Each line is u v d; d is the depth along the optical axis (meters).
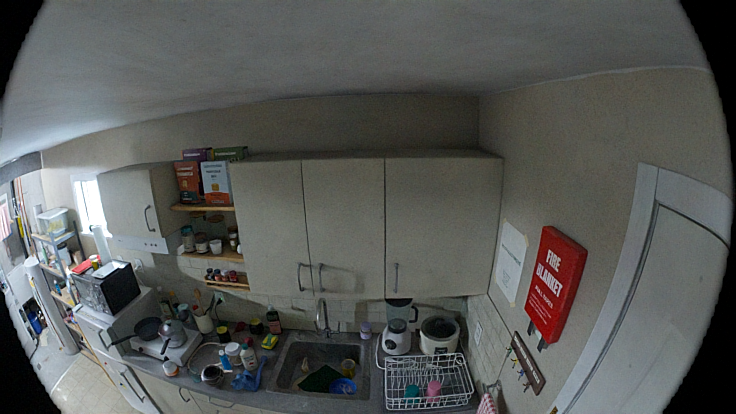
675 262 0.250
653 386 0.200
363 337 1.547
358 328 1.624
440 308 1.556
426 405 1.067
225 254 1.346
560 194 0.651
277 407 1.063
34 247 1.388
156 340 1.296
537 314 0.670
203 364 1.271
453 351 1.366
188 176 1.260
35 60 0.132
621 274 0.388
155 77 0.465
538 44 0.359
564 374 0.523
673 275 0.250
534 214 0.797
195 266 1.591
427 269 1.146
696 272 0.188
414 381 1.222
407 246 1.124
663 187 0.287
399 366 1.337
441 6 0.268
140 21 0.204
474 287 1.159
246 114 1.340
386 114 1.306
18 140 0.487
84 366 1.596
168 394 1.219
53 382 0.992
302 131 1.349
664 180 0.284
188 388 1.098
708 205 0.169
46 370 1.056
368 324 1.558
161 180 1.207
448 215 1.081
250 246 1.168
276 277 1.200
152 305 1.598
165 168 1.237
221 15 0.253
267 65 0.547
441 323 1.389
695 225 0.207
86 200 1.652
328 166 1.059
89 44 0.197
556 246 0.611
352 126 1.330
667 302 0.251
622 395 0.285
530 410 0.632
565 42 0.320
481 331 1.174
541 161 0.748
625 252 0.384
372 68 0.659
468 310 1.416
